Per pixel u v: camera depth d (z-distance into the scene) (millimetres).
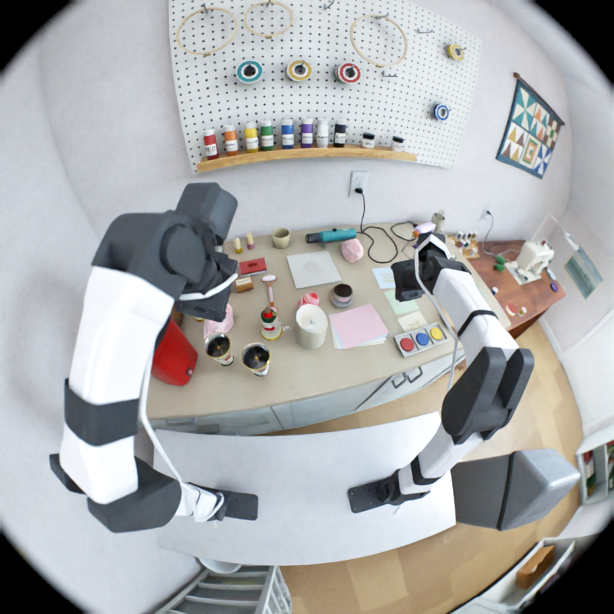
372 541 341
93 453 95
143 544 365
